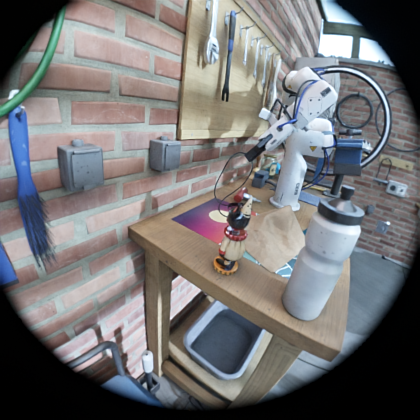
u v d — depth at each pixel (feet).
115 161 1.537
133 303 2.181
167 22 1.514
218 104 2.332
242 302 1.174
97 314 1.777
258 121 3.465
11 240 1.063
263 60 2.976
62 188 1.269
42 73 0.905
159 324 2.276
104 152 1.451
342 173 2.105
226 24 2.011
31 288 1.217
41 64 0.892
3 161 0.935
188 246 1.623
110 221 1.650
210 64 1.851
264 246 1.613
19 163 0.948
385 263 6.078
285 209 1.787
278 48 3.305
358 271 5.693
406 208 5.824
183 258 1.480
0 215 0.974
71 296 1.499
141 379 1.910
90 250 1.556
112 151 1.503
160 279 2.025
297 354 1.189
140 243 1.732
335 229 0.858
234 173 3.422
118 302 1.976
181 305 3.231
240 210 1.220
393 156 5.854
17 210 1.055
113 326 2.021
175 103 1.886
